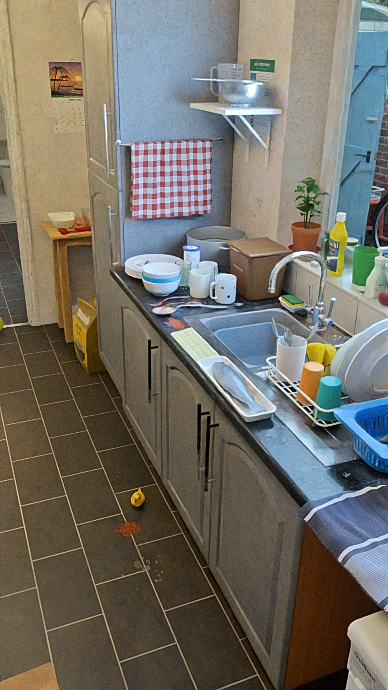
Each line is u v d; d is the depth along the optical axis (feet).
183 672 6.236
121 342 9.249
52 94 12.195
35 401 11.039
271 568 5.228
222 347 6.427
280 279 7.689
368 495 4.252
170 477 7.819
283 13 7.108
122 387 9.663
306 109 7.459
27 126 12.274
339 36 7.113
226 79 7.603
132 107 8.059
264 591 5.453
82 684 6.100
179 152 8.404
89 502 8.577
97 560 7.597
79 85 12.317
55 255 13.231
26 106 12.112
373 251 6.863
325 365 5.450
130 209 8.556
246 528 5.628
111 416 10.623
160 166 8.391
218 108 7.352
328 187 7.845
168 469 7.914
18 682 6.101
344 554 3.797
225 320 7.226
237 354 7.307
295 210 8.006
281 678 5.445
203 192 8.769
